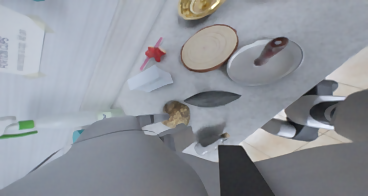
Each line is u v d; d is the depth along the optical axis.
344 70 0.677
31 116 0.263
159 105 0.299
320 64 0.151
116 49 0.282
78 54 0.243
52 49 0.209
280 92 0.172
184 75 0.259
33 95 0.238
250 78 0.188
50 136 0.337
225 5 0.211
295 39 0.163
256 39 0.187
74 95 0.301
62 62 0.233
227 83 0.211
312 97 0.248
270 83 0.178
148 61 0.314
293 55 0.160
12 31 0.165
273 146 0.854
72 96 0.299
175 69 0.271
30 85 0.223
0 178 0.318
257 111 0.187
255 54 0.184
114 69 0.318
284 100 0.170
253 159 0.921
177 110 0.230
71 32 0.211
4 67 0.183
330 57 0.146
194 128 0.247
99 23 0.231
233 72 0.201
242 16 0.197
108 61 0.290
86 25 0.219
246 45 0.180
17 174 0.349
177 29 0.267
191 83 0.250
